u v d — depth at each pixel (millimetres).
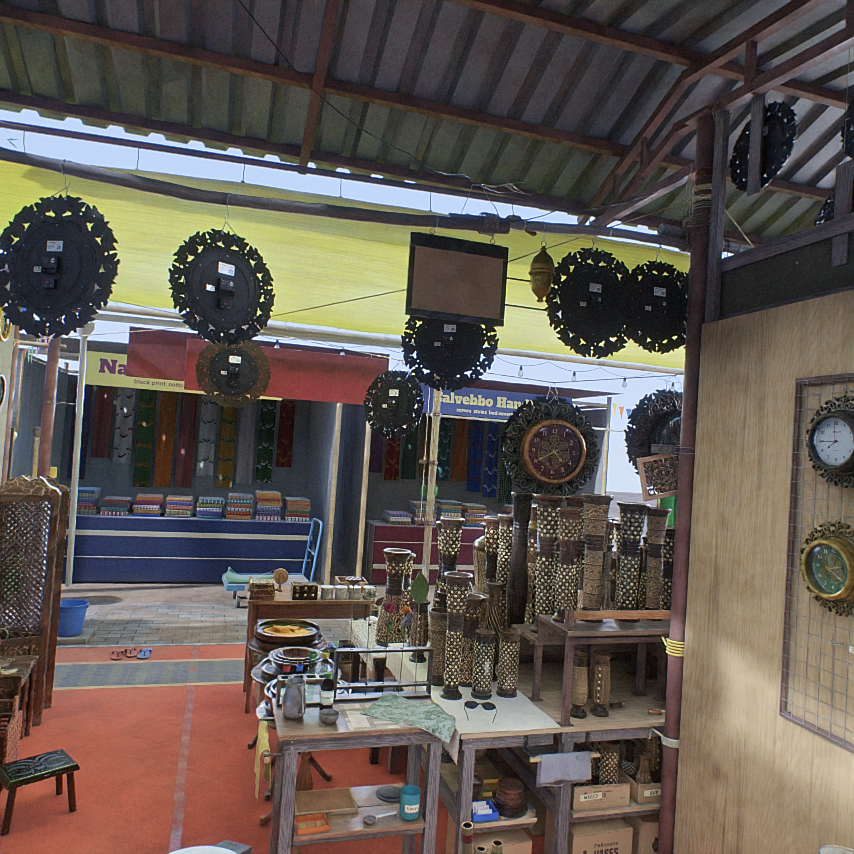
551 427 3732
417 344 3348
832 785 2119
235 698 4661
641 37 2956
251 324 2462
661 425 3556
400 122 3386
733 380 2663
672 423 3615
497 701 3039
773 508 2425
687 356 2913
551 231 2794
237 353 3749
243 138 3377
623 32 2930
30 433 8231
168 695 4634
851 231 2269
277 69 3036
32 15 2750
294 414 10846
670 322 2948
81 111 3163
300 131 3382
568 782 2777
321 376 6195
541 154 3606
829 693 2153
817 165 3790
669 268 2956
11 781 2979
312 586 4539
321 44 2861
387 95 3185
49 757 3214
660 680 3208
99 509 8205
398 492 11404
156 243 3922
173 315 5857
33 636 4025
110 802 3264
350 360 6275
